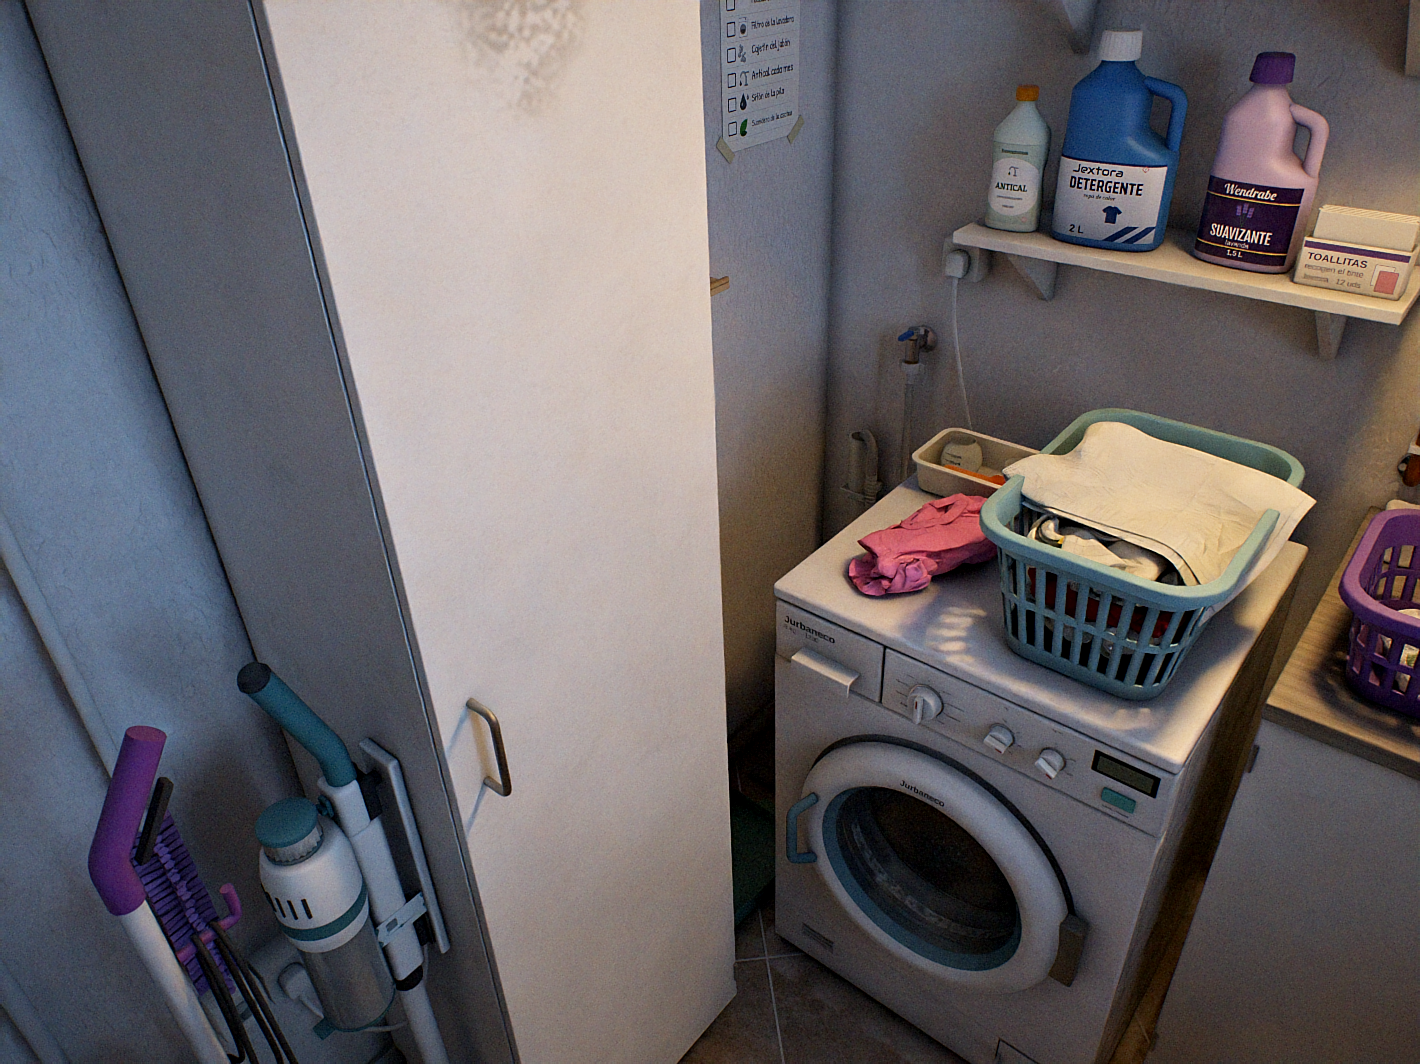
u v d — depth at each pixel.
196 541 1.188
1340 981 1.344
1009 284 1.806
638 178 0.970
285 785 1.403
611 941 1.397
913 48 1.731
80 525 1.080
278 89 0.692
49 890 1.185
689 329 1.102
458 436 0.902
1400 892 1.232
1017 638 1.336
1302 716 1.203
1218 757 1.491
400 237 0.793
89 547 1.095
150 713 1.212
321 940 1.090
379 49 0.730
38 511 1.044
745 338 1.894
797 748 1.665
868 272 1.985
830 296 2.068
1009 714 1.331
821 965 1.927
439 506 0.911
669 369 1.097
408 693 1.008
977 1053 1.716
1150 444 1.365
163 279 0.954
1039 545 1.206
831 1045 1.795
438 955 1.338
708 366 1.149
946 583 1.502
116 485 1.096
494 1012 1.288
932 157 1.795
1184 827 1.440
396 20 0.733
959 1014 1.700
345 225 0.754
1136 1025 1.802
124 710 1.186
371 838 1.123
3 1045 1.202
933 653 1.374
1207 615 1.217
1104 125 1.430
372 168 0.756
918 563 1.448
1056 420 1.862
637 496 1.126
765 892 2.046
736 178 1.726
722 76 1.617
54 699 1.118
